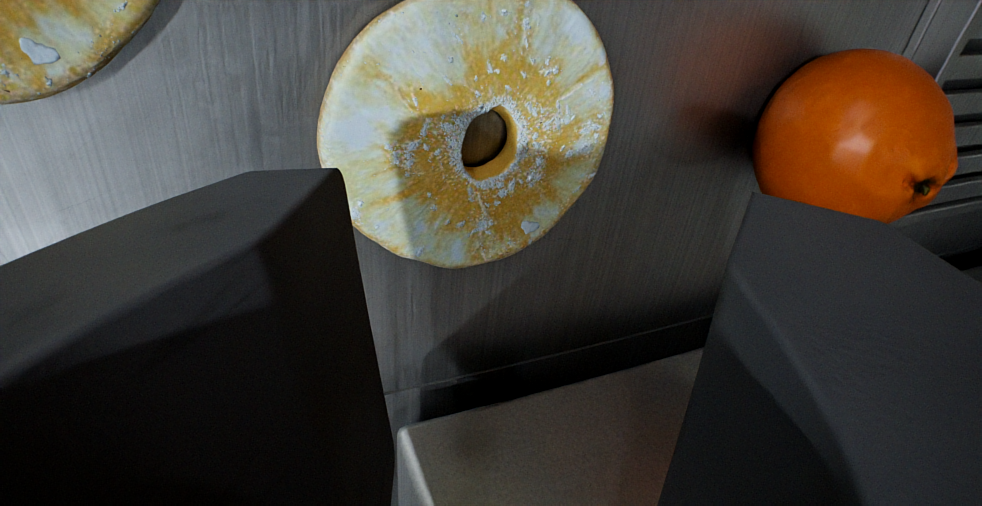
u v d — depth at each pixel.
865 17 0.176
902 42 0.190
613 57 0.152
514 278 0.188
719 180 0.196
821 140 0.154
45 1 0.093
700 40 0.159
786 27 0.167
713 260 0.222
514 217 0.161
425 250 0.159
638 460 0.179
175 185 0.130
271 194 0.060
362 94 0.126
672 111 0.170
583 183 0.165
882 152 0.148
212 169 0.131
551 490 0.168
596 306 0.212
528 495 0.166
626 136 0.170
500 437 0.183
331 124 0.128
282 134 0.132
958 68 0.186
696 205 0.199
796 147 0.160
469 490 0.166
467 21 0.125
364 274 0.165
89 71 0.104
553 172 0.157
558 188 0.162
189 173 0.129
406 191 0.144
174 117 0.121
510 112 0.140
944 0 0.177
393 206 0.146
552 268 0.192
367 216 0.146
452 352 0.198
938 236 0.289
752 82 0.175
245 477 0.052
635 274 0.209
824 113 0.154
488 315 0.194
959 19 0.174
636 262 0.206
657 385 0.205
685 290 0.227
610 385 0.204
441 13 0.122
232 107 0.124
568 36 0.136
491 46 0.130
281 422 0.055
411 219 0.150
